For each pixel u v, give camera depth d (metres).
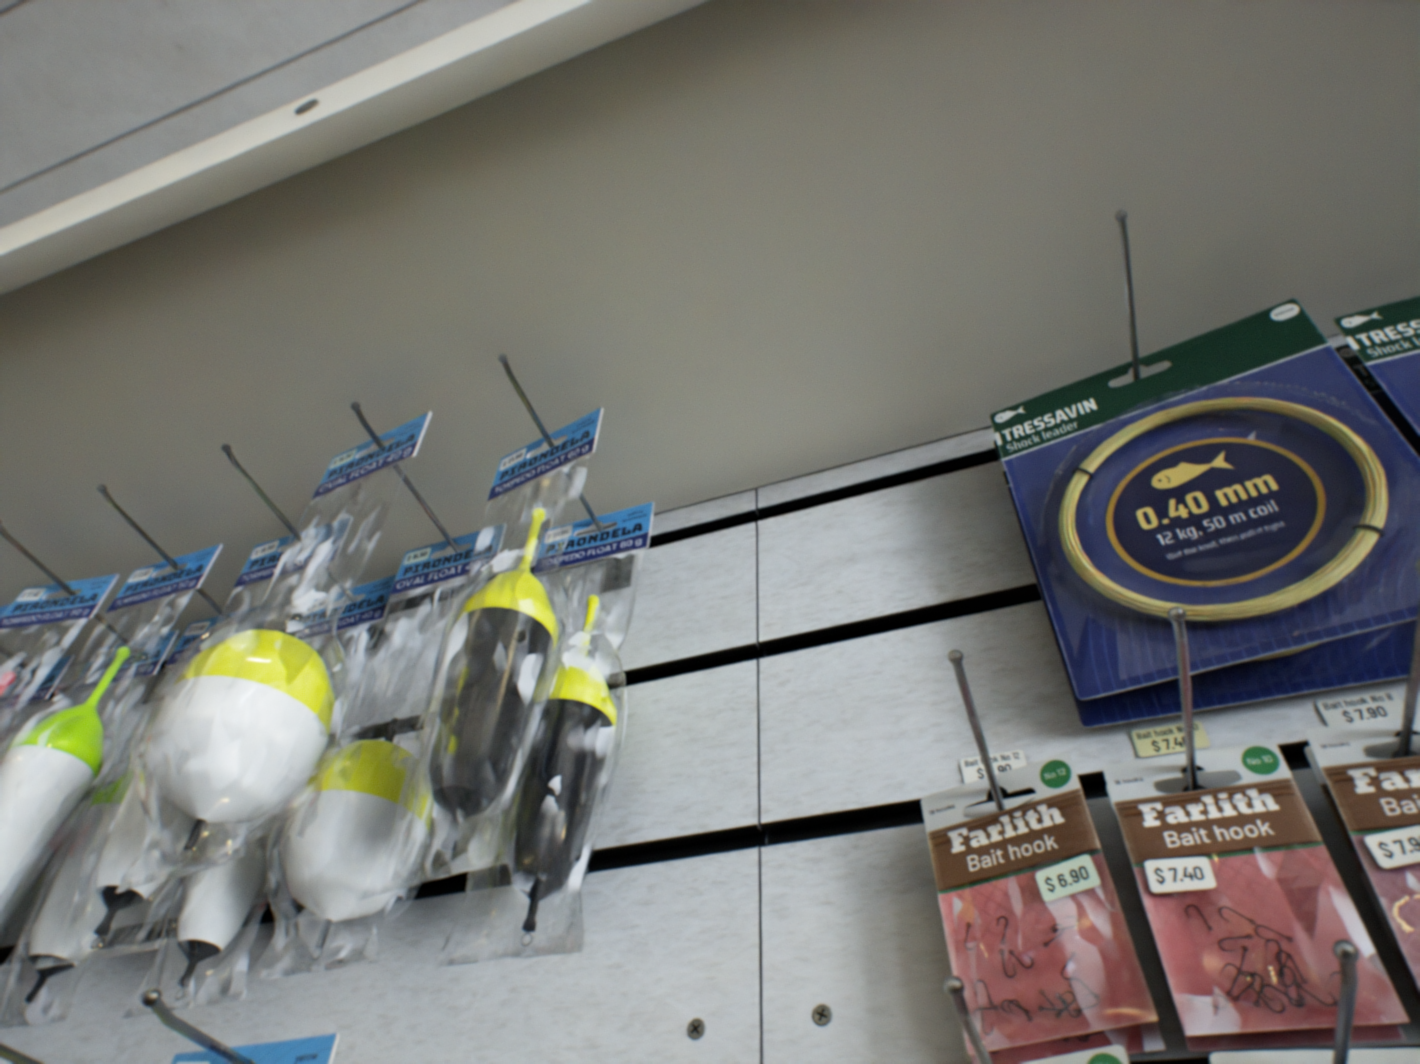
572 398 0.561
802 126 0.444
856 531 0.547
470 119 0.447
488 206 0.477
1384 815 0.322
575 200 0.473
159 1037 0.482
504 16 0.434
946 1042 0.347
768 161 0.456
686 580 0.572
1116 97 0.430
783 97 0.435
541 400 0.562
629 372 0.546
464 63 0.410
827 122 0.442
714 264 0.495
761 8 0.409
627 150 0.454
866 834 0.414
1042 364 0.533
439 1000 0.436
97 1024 0.503
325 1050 0.310
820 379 0.545
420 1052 0.422
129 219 0.468
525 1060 0.401
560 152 0.456
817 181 0.462
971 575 0.493
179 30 1.406
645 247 0.490
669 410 0.564
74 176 1.572
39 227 0.498
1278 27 0.409
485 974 0.437
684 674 0.519
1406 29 0.408
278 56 1.425
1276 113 0.433
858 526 0.549
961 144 0.447
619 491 0.613
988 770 0.364
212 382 0.562
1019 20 0.409
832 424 0.568
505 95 0.438
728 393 0.554
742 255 0.491
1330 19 0.406
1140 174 0.455
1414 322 0.454
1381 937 0.321
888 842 0.408
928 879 0.390
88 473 0.618
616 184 0.467
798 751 0.457
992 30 0.412
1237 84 0.425
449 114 0.445
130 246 0.501
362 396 0.565
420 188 0.472
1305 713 0.381
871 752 0.442
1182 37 0.412
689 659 0.527
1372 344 0.454
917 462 0.568
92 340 0.544
